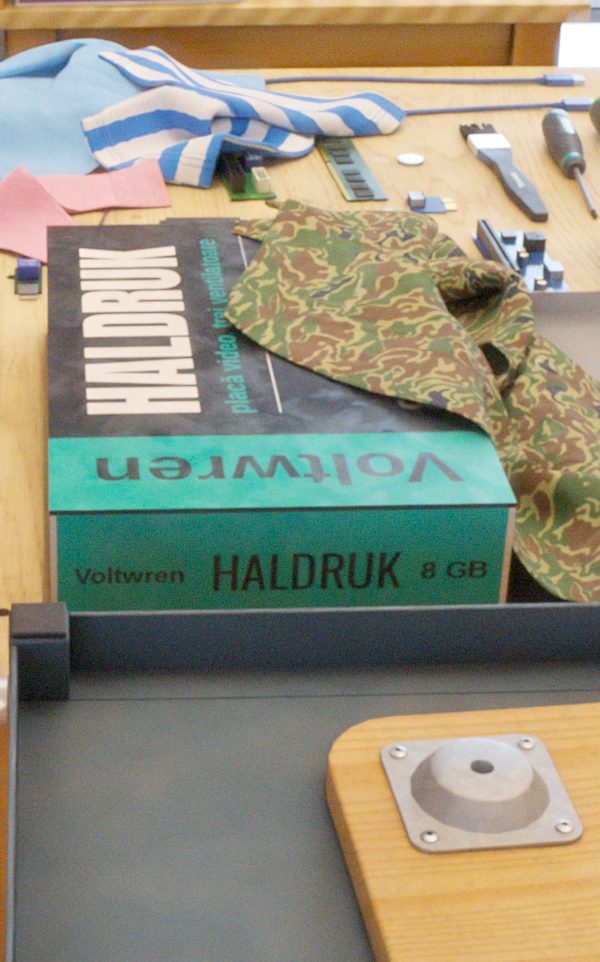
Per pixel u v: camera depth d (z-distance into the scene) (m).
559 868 0.691
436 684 0.822
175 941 0.690
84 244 1.191
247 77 1.673
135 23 1.754
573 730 0.762
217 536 0.919
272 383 1.022
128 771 0.776
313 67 1.799
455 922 0.668
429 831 0.705
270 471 0.941
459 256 1.275
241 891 0.712
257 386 1.020
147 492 0.926
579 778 0.735
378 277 1.119
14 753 0.743
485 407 1.003
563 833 0.704
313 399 1.005
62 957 0.684
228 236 1.197
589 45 4.138
